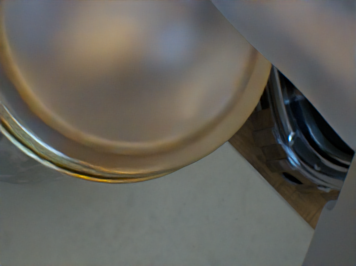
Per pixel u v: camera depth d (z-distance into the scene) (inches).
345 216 5.24
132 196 17.11
